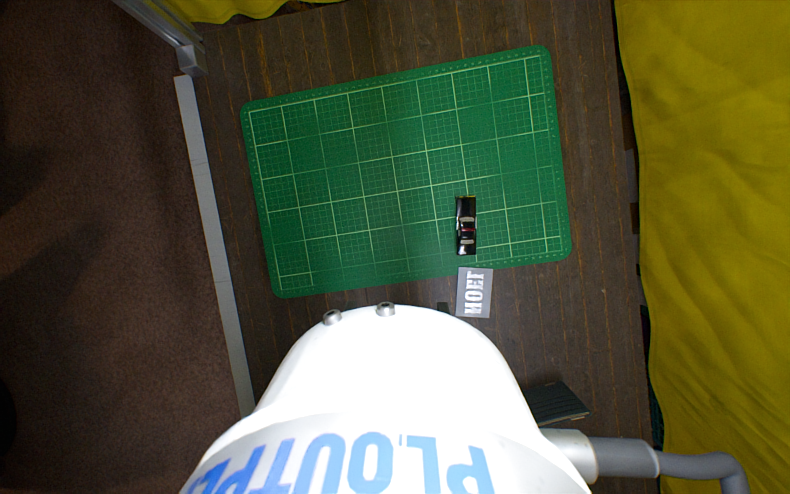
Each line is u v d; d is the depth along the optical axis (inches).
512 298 17.29
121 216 48.33
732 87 11.14
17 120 48.25
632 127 27.69
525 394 17.21
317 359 2.91
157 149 46.97
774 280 10.47
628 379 17.19
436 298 17.60
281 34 16.99
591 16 15.77
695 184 13.03
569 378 17.43
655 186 15.19
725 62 11.24
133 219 48.22
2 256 50.46
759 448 11.70
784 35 9.48
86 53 46.52
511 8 16.02
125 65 46.23
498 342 17.56
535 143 16.39
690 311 14.07
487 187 16.76
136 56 45.99
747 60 10.54
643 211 16.10
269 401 2.68
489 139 16.54
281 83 17.22
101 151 47.66
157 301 49.11
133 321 49.71
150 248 48.43
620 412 17.38
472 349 3.11
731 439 12.88
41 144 48.29
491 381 2.75
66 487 53.33
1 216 49.86
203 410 50.14
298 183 17.51
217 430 50.26
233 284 18.44
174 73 45.78
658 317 16.18
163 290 48.87
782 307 10.36
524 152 16.46
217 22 17.05
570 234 16.65
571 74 16.08
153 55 45.79
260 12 16.52
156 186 47.49
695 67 12.36
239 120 17.57
